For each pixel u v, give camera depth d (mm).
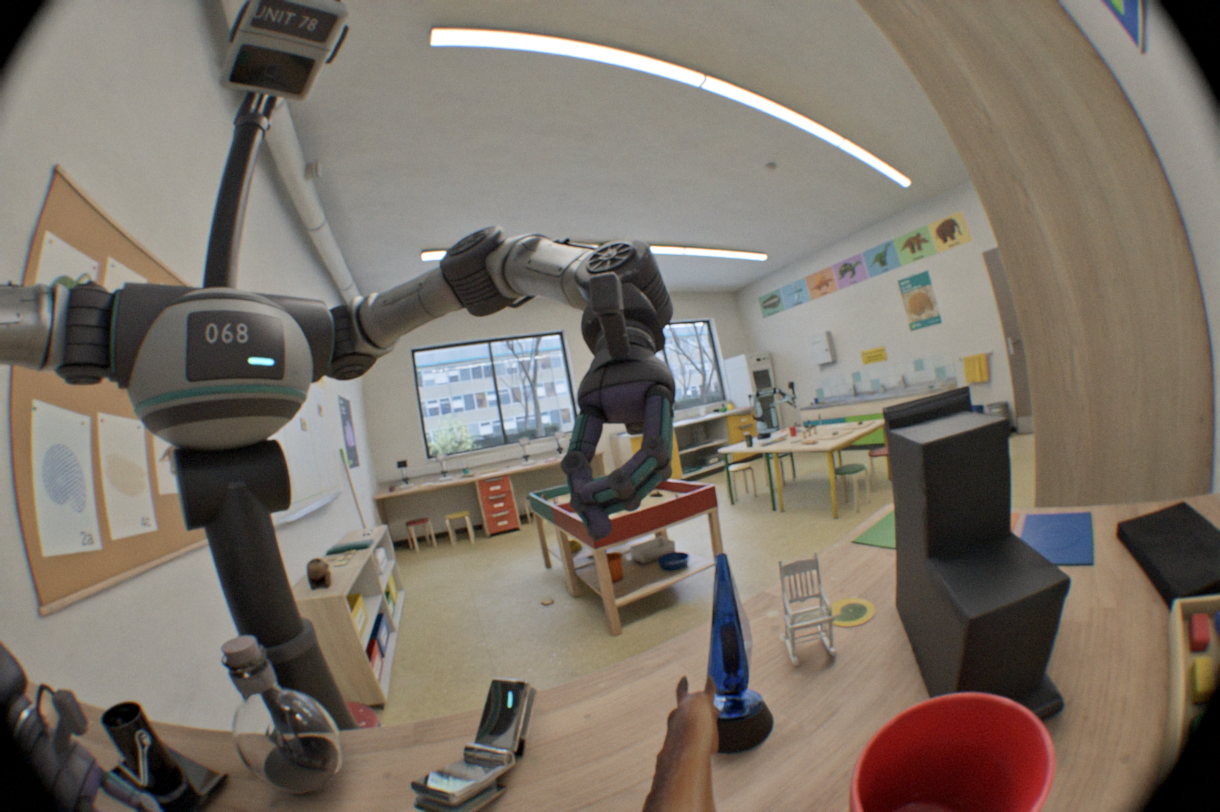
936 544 224
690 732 116
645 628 1895
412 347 4821
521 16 1229
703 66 1707
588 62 1615
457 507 4788
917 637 234
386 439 4536
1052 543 243
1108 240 205
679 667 350
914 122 2035
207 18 432
